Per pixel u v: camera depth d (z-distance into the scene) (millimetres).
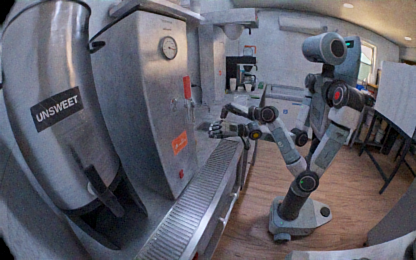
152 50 253
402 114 682
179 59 345
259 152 2049
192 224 368
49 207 209
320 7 1400
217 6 1458
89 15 149
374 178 1179
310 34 1976
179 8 592
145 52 238
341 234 757
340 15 1359
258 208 1228
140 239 302
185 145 449
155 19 231
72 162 150
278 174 1620
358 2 694
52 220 169
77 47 131
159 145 333
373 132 1620
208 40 1115
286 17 1878
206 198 487
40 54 68
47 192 119
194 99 1408
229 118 1072
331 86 408
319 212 871
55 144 122
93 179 143
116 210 175
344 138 358
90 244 233
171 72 328
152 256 279
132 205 409
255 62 1711
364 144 1564
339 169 1525
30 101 74
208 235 421
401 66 562
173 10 582
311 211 897
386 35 940
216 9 1448
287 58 2399
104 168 219
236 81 1930
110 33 228
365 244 511
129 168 468
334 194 1194
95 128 203
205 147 738
